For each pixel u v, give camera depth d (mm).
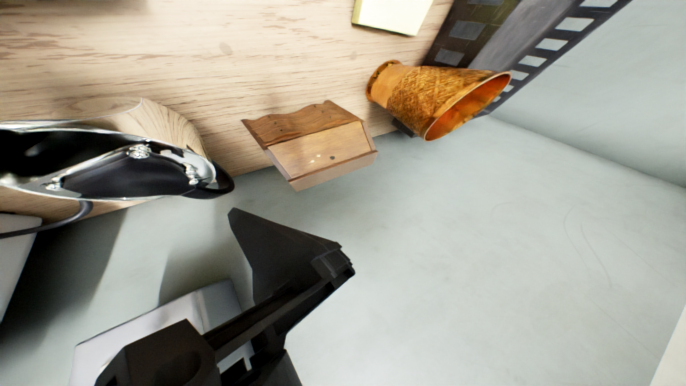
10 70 80
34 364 117
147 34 87
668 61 206
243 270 160
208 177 124
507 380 118
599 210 216
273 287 77
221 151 182
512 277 161
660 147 243
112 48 87
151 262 162
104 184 85
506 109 354
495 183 243
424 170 258
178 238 179
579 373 121
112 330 98
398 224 196
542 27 222
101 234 179
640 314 145
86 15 75
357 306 144
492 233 191
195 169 111
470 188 236
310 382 115
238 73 122
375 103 221
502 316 141
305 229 189
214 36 99
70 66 86
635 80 229
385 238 184
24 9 68
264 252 83
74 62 86
